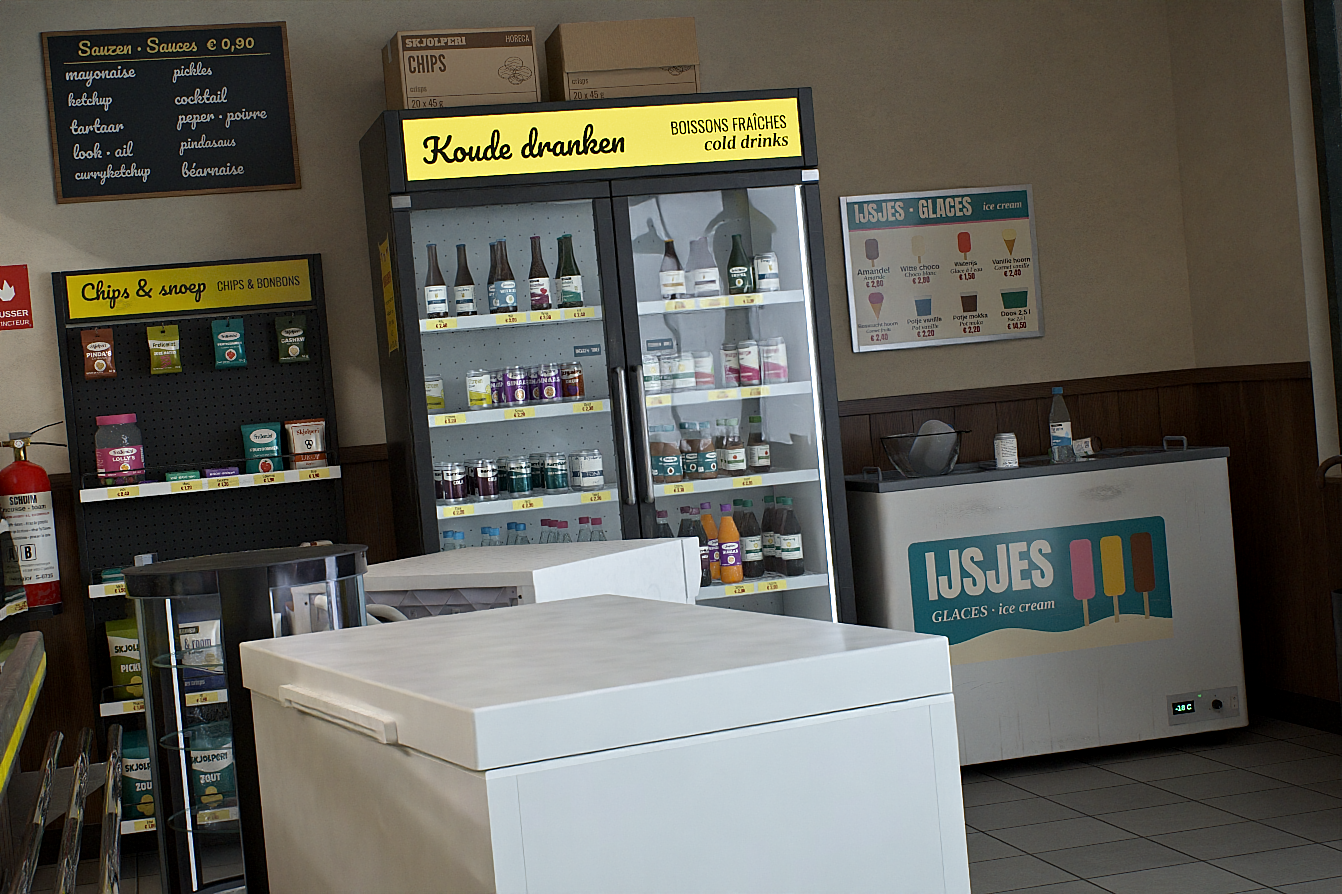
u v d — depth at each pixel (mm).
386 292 5951
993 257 6792
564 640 3114
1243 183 6578
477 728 2500
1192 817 5416
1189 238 6939
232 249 6230
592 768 2564
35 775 3428
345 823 3064
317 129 6288
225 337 6057
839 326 6682
